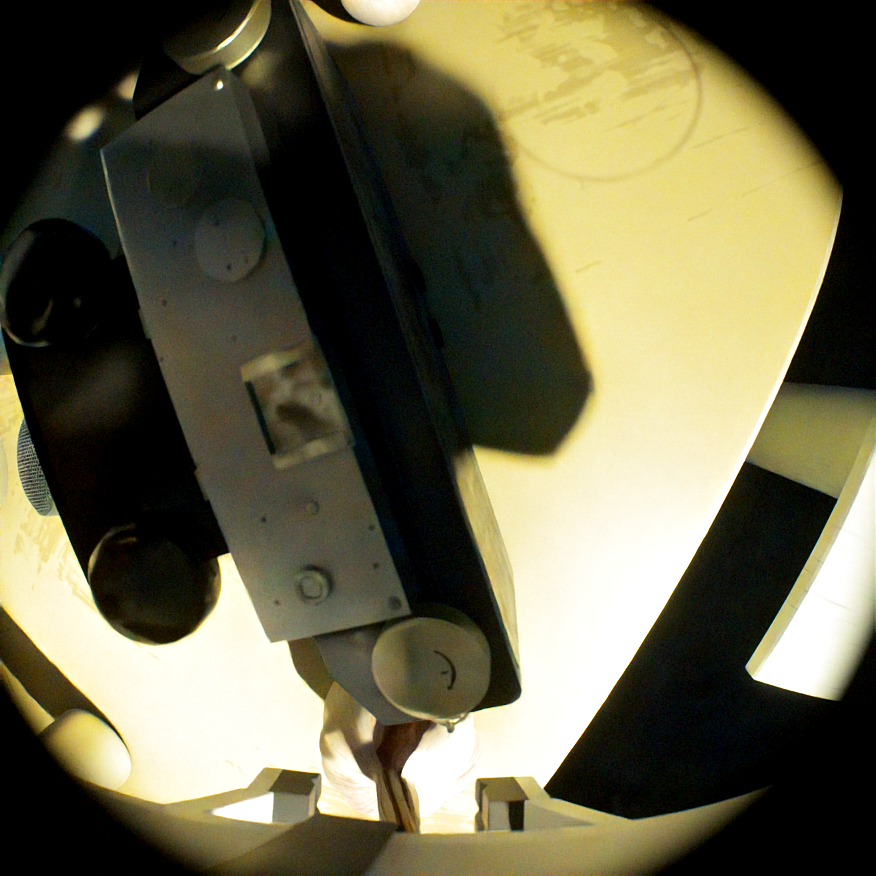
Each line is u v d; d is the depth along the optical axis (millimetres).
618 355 127
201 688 176
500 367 133
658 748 1101
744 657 1020
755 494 954
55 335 80
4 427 173
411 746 127
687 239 118
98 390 88
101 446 89
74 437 88
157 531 85
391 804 112
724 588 1002
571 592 142
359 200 78
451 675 81
